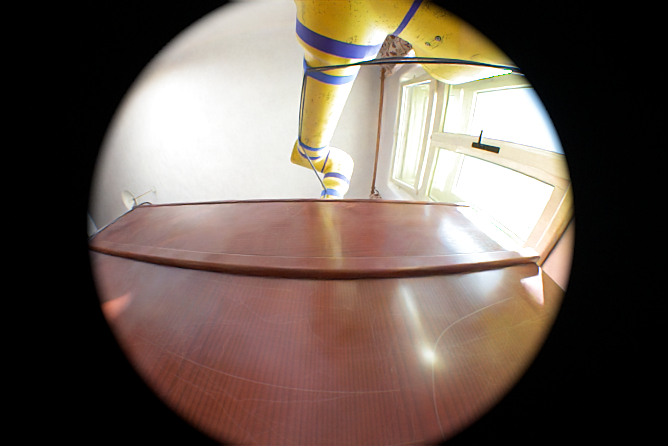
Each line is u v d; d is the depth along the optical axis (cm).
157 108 126.9
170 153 157.2
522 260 20.8
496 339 12.1
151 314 14.0
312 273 21.0
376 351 13.3
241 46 106.4
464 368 10.7
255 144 159.1
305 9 14.1
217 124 145.4
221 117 141.9
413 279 20.7
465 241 26.2
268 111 142.2
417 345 13.3
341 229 29.8
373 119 146.4
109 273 17.6
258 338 14.1
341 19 14.1
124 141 140.0
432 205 39.6
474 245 25.1
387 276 21.3
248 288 19.3
